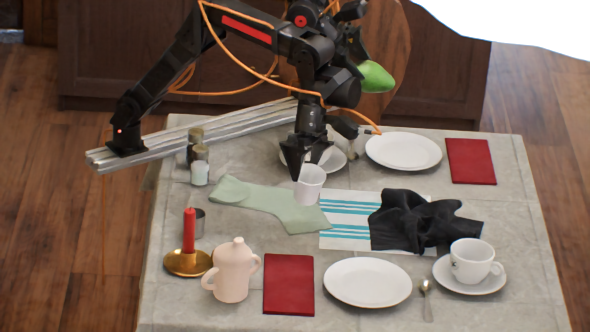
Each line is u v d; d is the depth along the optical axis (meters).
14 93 5.152
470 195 3.312
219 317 2.865
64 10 4.863
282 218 3.172
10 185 4.645
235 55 4.947
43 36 5.443
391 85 3.234
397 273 3.006
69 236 4.429
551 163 5.002
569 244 4.585
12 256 4.318
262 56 4.950
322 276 3.007
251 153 3.400
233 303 2.907
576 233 4.641
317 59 2.953
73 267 4.295
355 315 2.902
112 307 4.146
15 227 4.448
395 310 2.925
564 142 5.132
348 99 2.960
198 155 3.221
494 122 5.218
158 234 3.093
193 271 2.982
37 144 4.869
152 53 4.943
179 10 4.874
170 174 3.298
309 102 3.007
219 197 3.211
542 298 2.993
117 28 4.897
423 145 3.463
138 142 3.296
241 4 3.037
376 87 3.220
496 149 3.496
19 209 4.533
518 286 3.024
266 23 2.968
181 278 2.966
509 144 3.521
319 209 3.211
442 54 4.951
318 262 3.048
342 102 2.966
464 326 2.895
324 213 3.206
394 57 3.784
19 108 5.065
